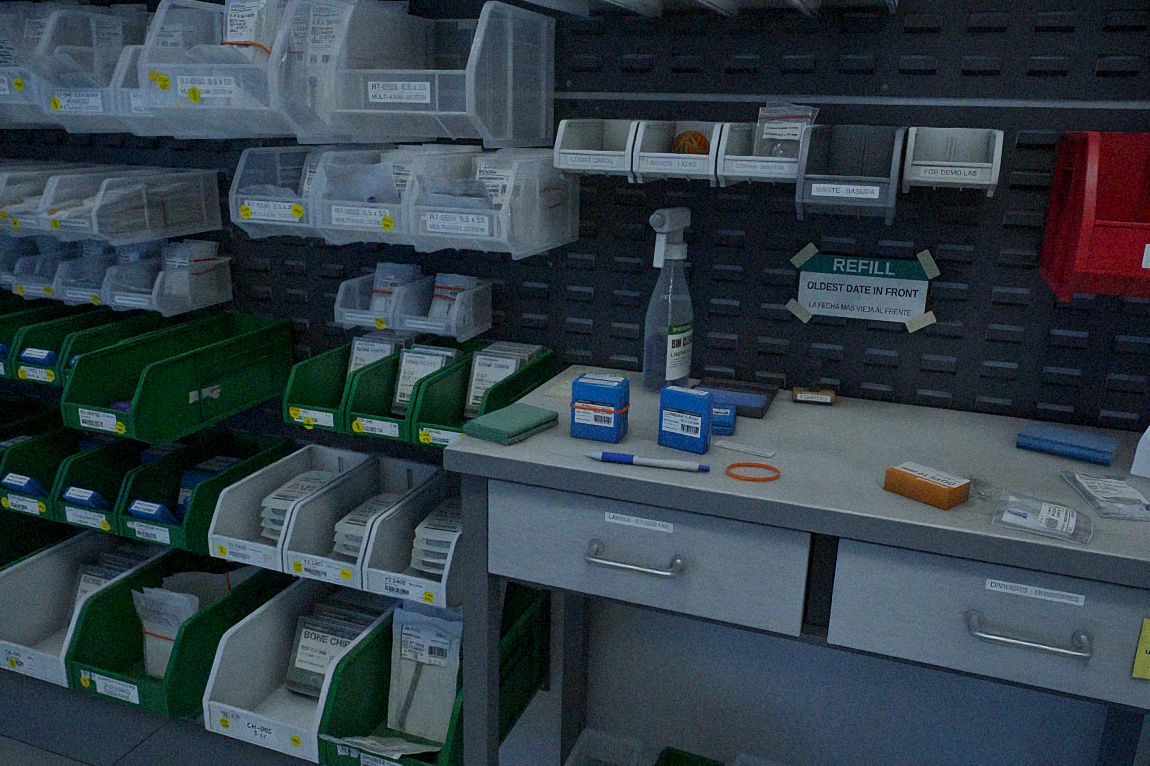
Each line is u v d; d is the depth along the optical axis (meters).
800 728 1.474
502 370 1.356
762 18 1.225
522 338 1.466
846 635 0.939
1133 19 1.071
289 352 1.618
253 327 1.632
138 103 1.274
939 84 1.167
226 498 1.457
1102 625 0.848
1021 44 1.125
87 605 1.504
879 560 0.907
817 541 0.967
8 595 1.599
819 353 1.298
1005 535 0.850
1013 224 1.170
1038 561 0.840
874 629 0.927
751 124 1.242
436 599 1.312
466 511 1.072
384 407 1.368
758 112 1.253
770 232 1.288
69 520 1.543
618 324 1.408
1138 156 1.099
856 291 1.257
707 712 1.528
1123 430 1.194
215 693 1.404
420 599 1.322
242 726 1.379
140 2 1.552
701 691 1.521
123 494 1.508
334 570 1.365
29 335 1.511
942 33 1.151
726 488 0.943
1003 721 1.354
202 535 1.501
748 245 1.303
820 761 1.477
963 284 1.222
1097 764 1.274
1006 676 0.892
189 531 1.471
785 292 1.302
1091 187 0.913
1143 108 1.102
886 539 0.885
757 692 1.485
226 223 1.612
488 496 1.050
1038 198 1.160
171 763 1.854
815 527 0.907
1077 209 0.992
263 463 1.626
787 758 1.497
